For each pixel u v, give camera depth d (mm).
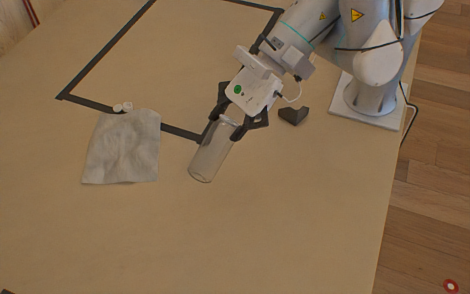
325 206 1033
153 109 1242
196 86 1303
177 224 1003
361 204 1037
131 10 1562
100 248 964
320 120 1213
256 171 1100
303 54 829
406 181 1962
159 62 1376
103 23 1511
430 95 2321
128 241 975
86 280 917
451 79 2403
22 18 1604
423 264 1707
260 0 1602
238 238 980
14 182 1079
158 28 1492
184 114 1229
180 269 933
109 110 1239
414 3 910
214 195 1054
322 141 1164
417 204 1884
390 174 1093
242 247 965
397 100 1246
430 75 2425
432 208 1871
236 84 913
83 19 1527
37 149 1147
